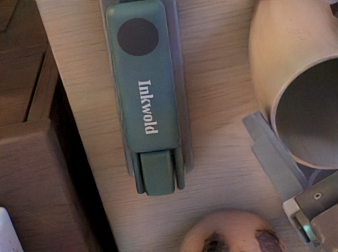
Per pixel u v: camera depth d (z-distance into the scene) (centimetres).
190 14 55.0
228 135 60.3
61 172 55.6
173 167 57.8
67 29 55.4
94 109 58.9
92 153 60.9
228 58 56.8
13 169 55.0
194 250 59.1
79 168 65.2
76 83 57.7
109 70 57.1
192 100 58.6
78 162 65.3
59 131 60.7
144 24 49.6
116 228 64.9
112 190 62.9
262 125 41.9
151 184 56.6
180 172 57.3
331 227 31.2
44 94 61.5
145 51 50.6
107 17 49.7
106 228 71.7
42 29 74.2
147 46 50.4
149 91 52.3
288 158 38.4
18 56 69.6
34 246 58.7
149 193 57.0
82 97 58.3
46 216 57.3
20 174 55.2
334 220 31.5
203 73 57.4
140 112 53.1
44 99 60.7
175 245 66.0
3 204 56.6
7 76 66.2
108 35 54.7
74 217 57.4
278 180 37.3
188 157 60.3
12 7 80.8
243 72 57.5
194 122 59.7
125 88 52.2
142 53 50.7
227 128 60.0
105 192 63.0
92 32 55.5
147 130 53.9
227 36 55.9
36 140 53.8
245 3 54.6
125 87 52.1
